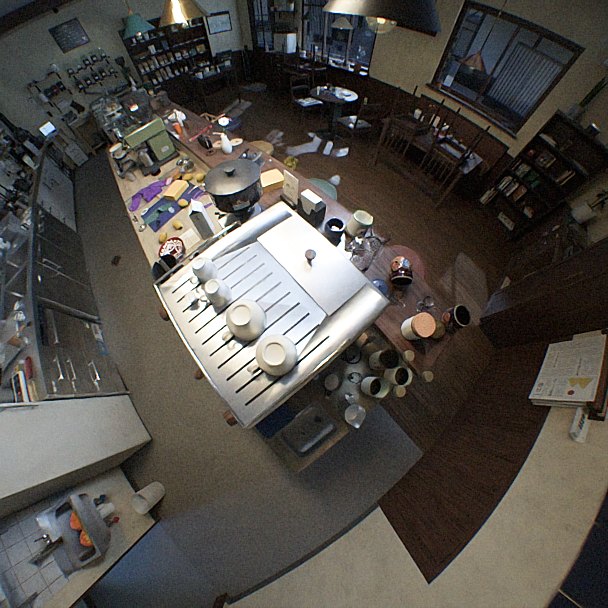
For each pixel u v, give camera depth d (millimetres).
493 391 1281
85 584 432
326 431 762
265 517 1231
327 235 788
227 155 1020
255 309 419
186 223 1048
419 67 1670
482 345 1676
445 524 715
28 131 1673
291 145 2618
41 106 1704
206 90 3473
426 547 666
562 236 1137
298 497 1297
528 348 1233
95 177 2662
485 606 285
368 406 756
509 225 2075
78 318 1420
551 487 457
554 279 965
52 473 535
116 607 749
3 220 1118
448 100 1750
